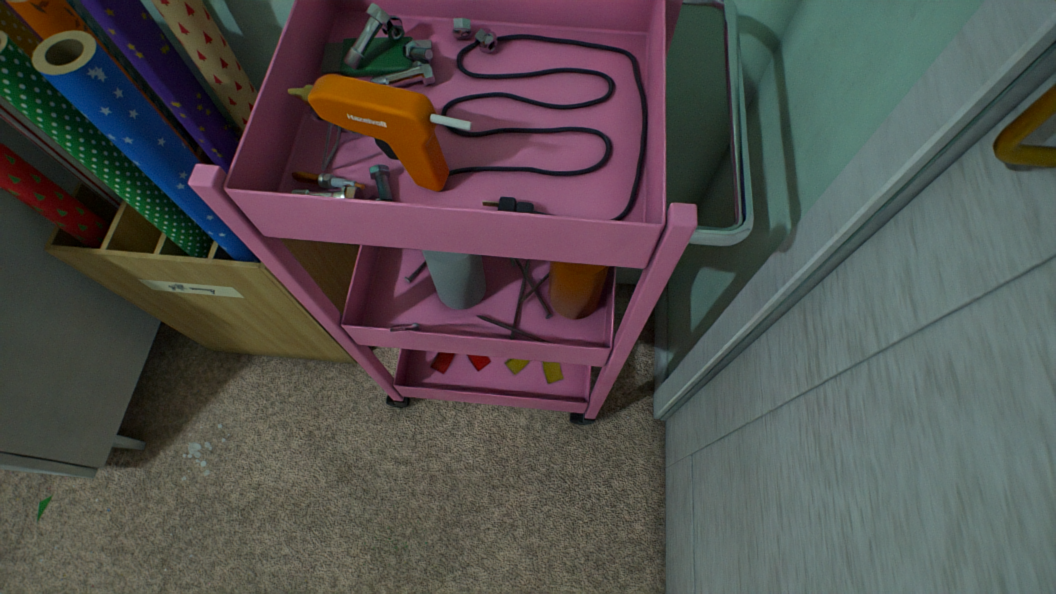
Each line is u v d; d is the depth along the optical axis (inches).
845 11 20.48
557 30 24.60
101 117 21.26
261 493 43.58
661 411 43.59
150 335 44.50
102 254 31.50
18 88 20.76
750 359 27.81
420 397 42.25
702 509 33.97
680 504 38.55
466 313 32.16
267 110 19.80
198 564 41.53
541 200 20.97
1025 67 11.96
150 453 44.77
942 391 14.47
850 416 18.66
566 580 41.24
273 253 21.44
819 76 22.14
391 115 17.44
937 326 14.87
